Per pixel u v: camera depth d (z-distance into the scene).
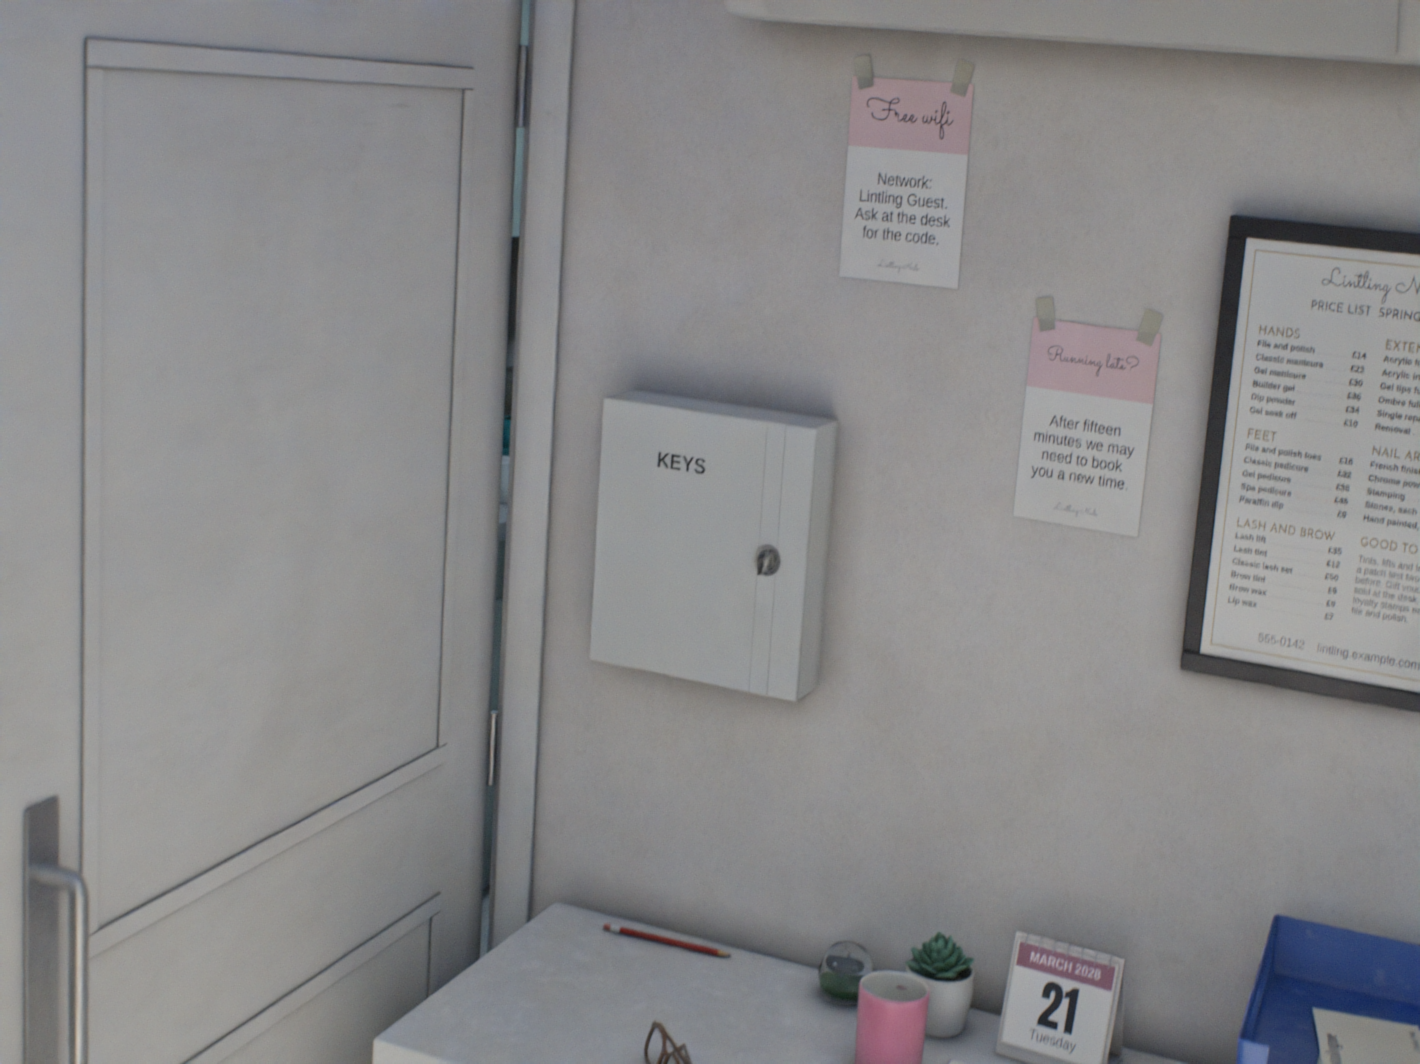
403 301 2.291
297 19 2.028
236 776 2.102
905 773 2.419
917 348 2.334
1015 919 2.390
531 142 2.479
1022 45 2.234
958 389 2.322
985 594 2.345
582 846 2.614
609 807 2.589
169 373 1.910
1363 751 2.200
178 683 1.987
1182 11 2.016
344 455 2.217
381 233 2.229
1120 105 2.201
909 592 2.382
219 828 2.086
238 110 1.957
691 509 2.390
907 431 2.354
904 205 2.313
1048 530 2.304
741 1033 2.294
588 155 2.464
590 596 2.554
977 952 2.416
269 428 2.076
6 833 1.779
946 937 2.429
